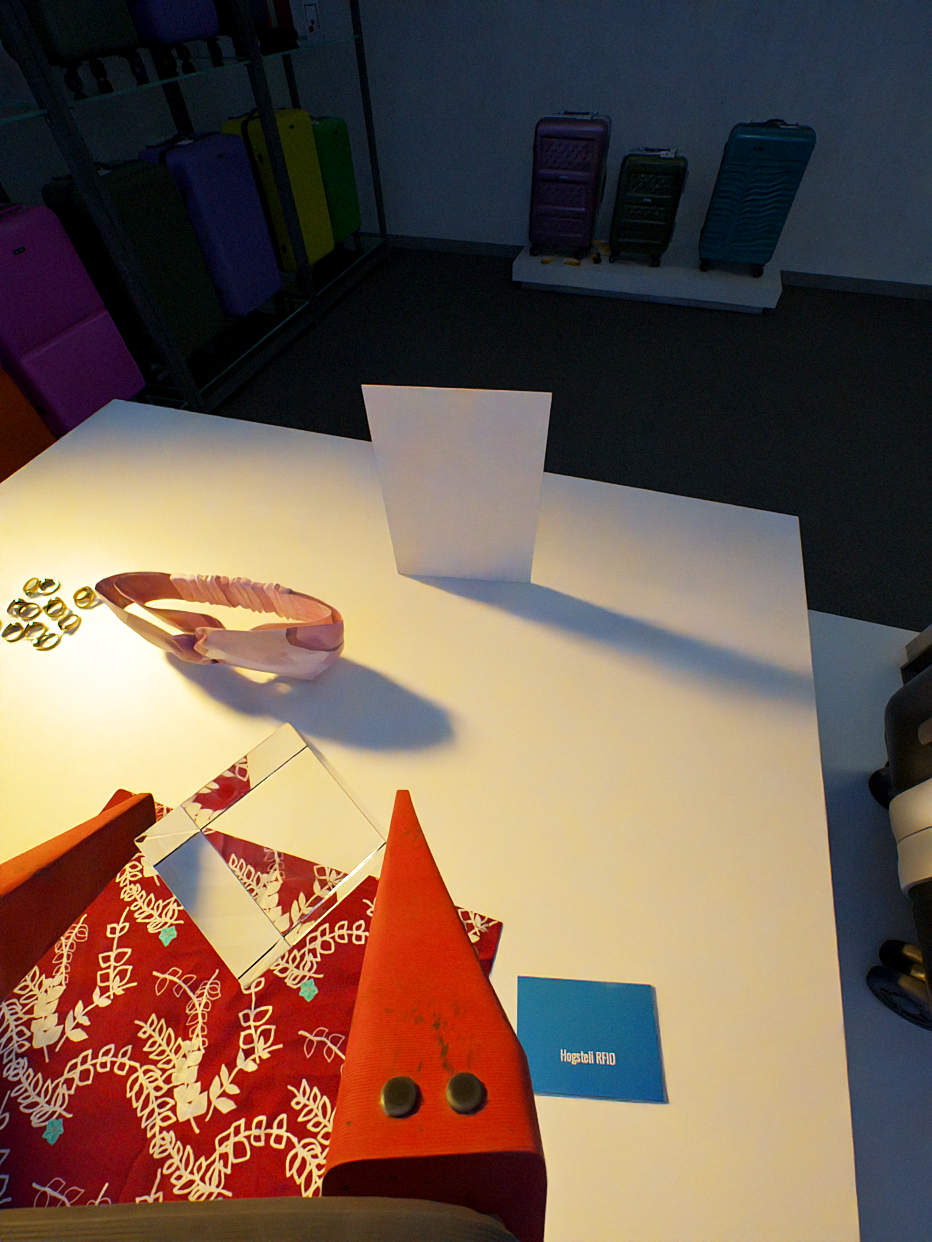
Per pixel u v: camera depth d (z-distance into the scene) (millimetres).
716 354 2877
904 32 2519
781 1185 279
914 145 2803
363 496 638
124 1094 305
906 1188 331
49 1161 288
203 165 2251
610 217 3466
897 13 2481
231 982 338
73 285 1884
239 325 2764
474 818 402
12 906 96
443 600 535
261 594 455
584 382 2711
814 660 579
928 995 342
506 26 2913
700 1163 285
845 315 3162
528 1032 320
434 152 3470
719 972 339
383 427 415
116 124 3023
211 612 531
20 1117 299
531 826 397
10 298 1702
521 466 430
